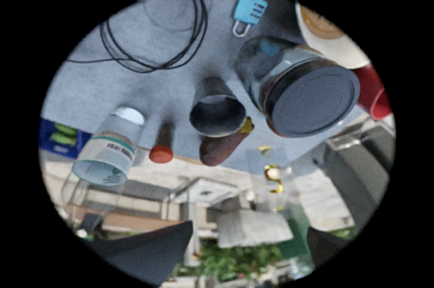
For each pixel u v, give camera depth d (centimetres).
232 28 17.8
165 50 19.1
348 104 11.2
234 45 19.5
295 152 40.7
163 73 21.5
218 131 21.5
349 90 10.2
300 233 195.9
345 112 11.7
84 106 23.8
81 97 22.4
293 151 40.2
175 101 25.3
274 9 16.1
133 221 98.1
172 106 26.0
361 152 88.6
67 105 23.0
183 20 16.6
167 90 23.7
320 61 9.4
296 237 197.1
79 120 25.7
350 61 16.6
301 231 198.1
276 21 17.3
